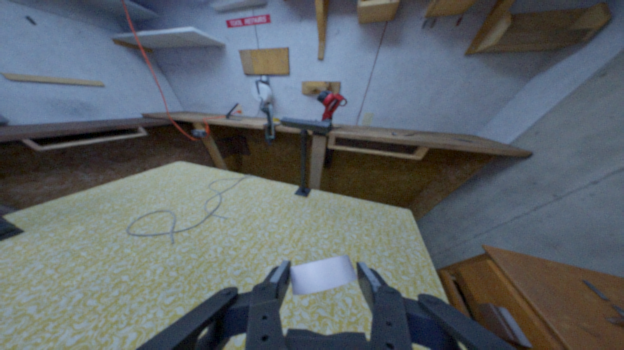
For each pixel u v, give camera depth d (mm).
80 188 1051
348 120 1069
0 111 751
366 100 947
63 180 977
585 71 511
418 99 860
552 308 249
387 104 925
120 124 923
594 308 252
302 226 439
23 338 221
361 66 839
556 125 552
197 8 895
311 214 487
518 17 578
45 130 714
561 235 462
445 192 1002
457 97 801
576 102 518
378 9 611
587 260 405
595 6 506
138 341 223
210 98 1319
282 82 1033
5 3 697
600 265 384
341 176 1464
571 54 562
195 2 878
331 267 97
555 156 529
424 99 851
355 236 414
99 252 344
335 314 260
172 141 1501
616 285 287
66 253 338
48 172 920
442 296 291
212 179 667
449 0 541
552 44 554
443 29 662
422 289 301
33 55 785
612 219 387
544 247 490
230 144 1408
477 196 777
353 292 292
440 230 959
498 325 273
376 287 81
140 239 378
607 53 474
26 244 354
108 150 1122
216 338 63
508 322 276
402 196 1394
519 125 668
